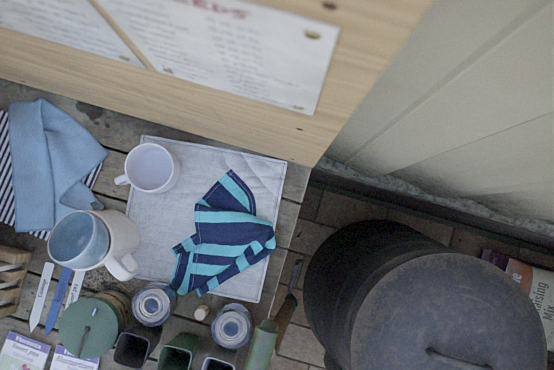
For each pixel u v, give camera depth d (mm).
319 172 1403
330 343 1275
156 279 897
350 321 1046
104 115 917
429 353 898
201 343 893
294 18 243
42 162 902
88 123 917
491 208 1300
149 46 374
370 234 1419
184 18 289
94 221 749
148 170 902
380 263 1103
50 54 528
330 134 520
